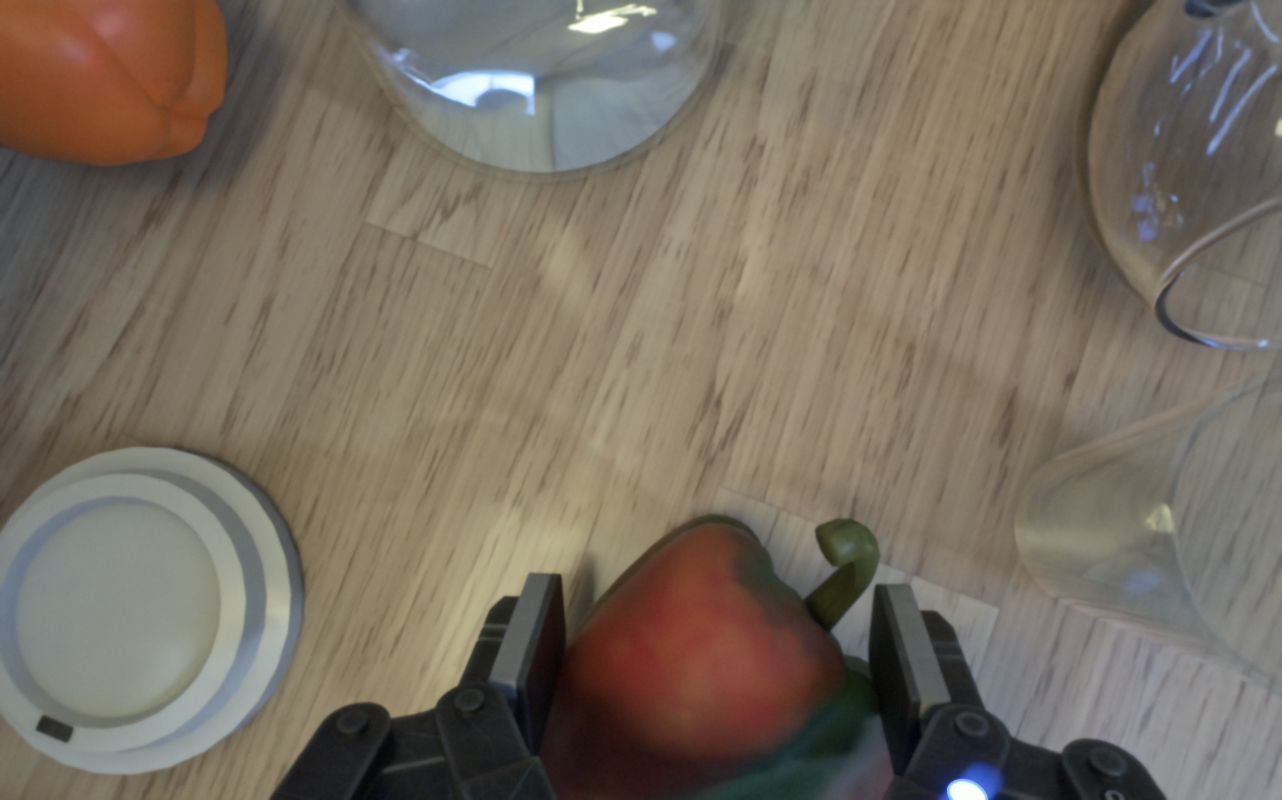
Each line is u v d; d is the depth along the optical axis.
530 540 0.236
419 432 0.241
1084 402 0.236
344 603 0.236
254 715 0.232
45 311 0.250
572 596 0.234
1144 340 0.237
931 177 0.246
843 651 0.229
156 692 0.220
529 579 0.178
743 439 0.238
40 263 0.252
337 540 0.238
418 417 0.242
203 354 0.246
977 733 0.131
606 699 0.166
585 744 0.166
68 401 0.246
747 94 0.251
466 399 0.242
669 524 0.235
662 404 0.240
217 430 0.243
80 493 0.224
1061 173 0.245
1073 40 0.250
